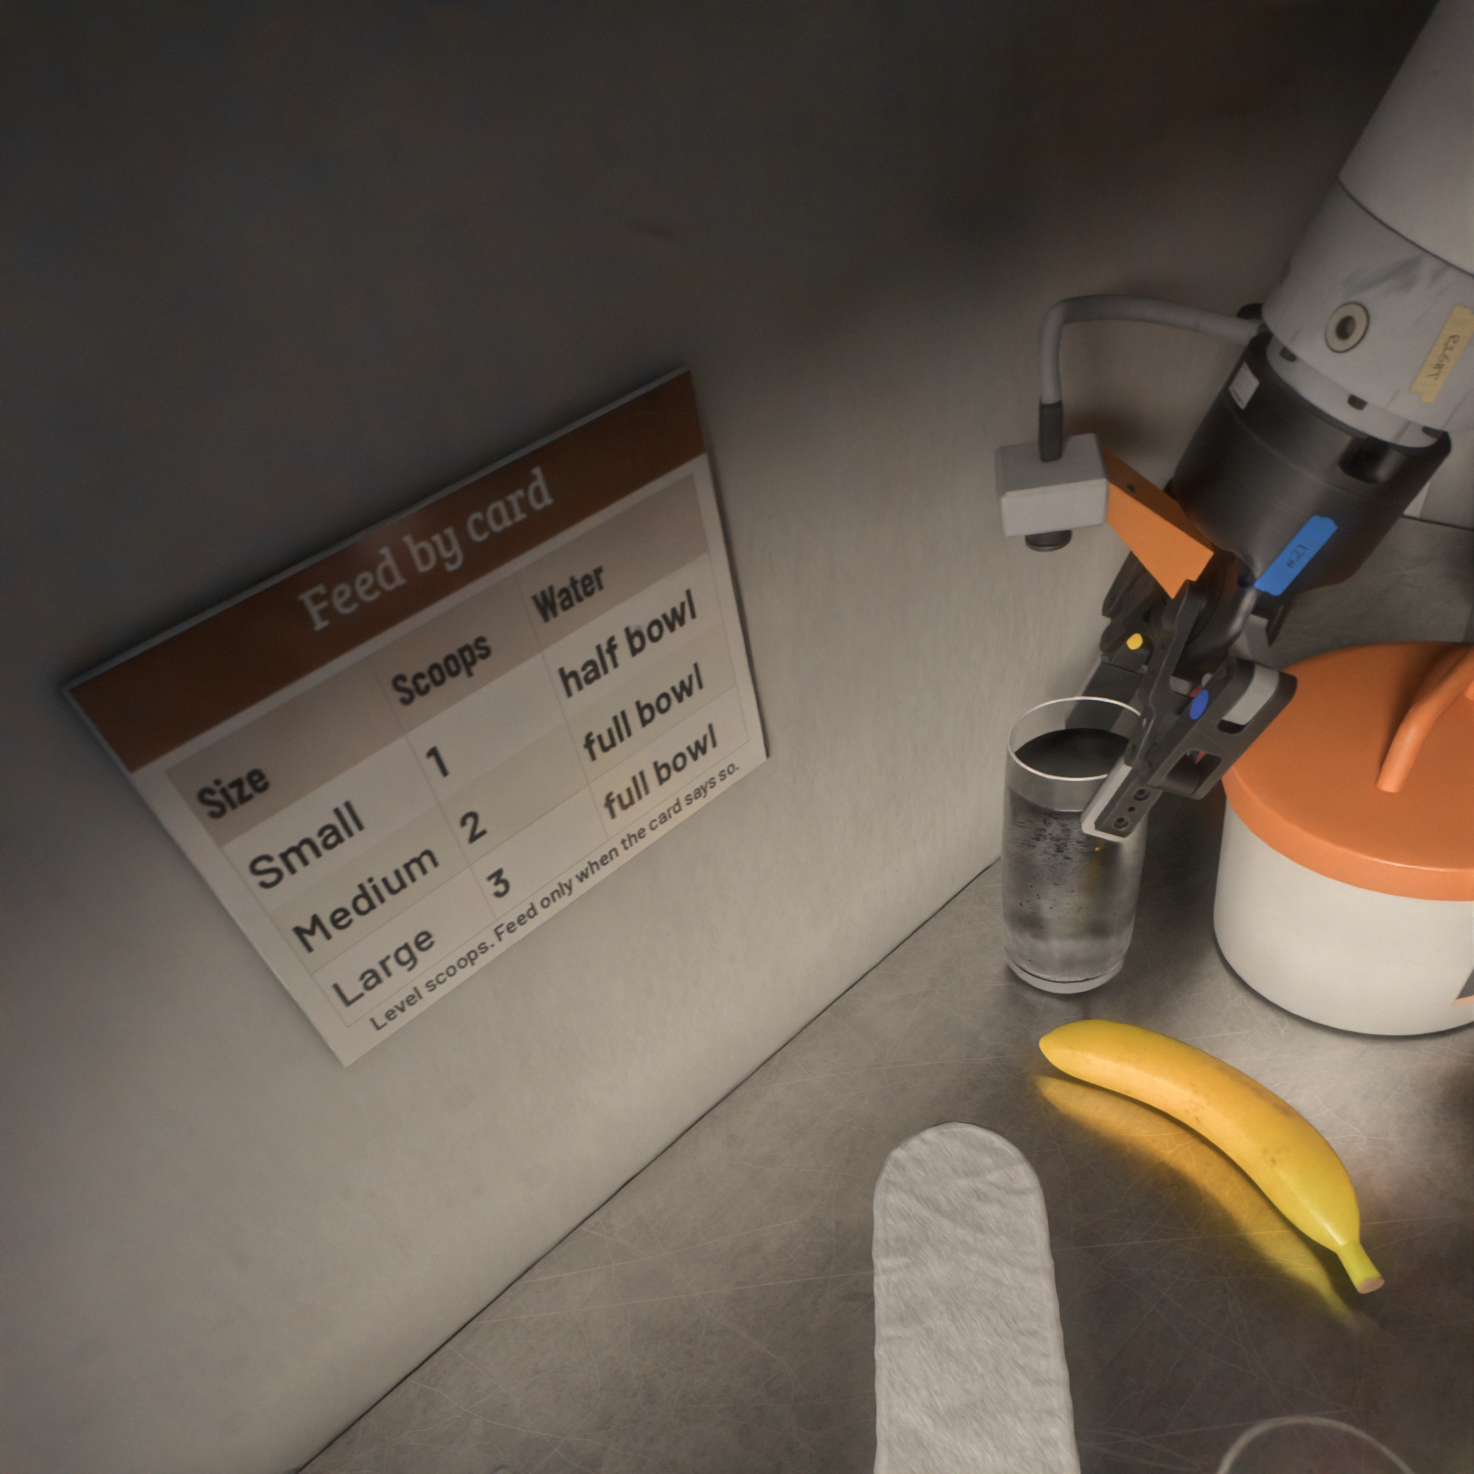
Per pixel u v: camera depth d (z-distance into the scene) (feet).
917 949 1.937
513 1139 1.487
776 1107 1.758
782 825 1.573
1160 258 1.557
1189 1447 1.322
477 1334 1.575
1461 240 0.940
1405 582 2.442
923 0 1.097
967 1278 1.504
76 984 0.968
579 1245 1.646
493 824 1.191
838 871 1.729
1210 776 1.307
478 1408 1.500
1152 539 1.238
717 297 1.090
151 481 0.827
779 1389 1.451
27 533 0.789
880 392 1.304
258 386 0.847
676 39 0.946
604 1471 1.415
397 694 1.037
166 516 0.845
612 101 0.933
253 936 1.052
